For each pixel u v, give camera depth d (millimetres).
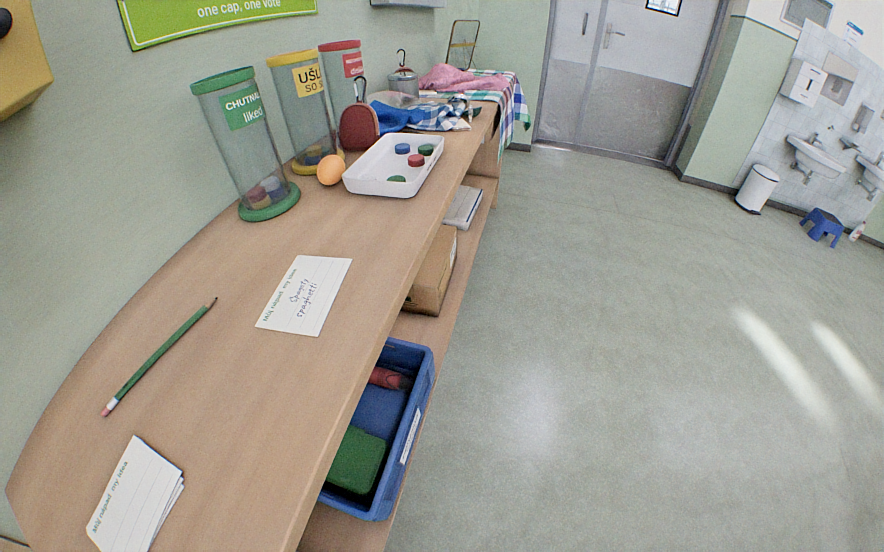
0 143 91
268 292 289
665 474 743
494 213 1757
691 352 1068
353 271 314
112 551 89
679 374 1001
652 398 941
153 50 227
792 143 1536
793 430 751
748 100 1577
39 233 152
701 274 1404
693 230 1698
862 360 889
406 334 911
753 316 1183
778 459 689
